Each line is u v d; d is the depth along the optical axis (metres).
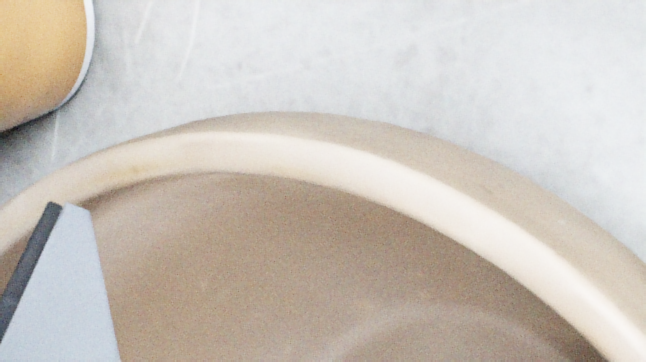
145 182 0.393
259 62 0.492
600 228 0.339
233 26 0.494
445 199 0.324
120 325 0.461
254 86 0.496
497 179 0.339
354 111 0.478
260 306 0.474
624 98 0.432
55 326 0.144
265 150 0.343
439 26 0.456
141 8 0.511
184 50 0.506
